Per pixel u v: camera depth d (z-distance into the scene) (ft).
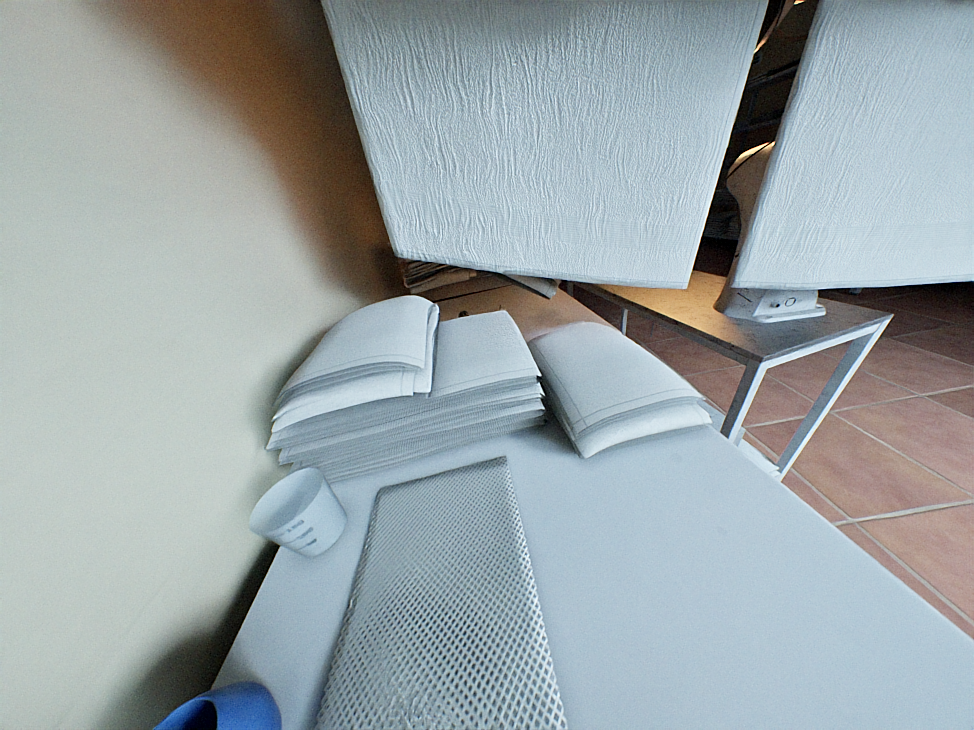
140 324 0.833
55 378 0.644
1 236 0.616
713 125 1.154
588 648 0.614
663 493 0.872
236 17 1.707
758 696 0.521
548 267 1.468
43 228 0.682
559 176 1.248
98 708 0.593
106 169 0.842
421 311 1.358
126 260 0.837
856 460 3.374
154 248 0.923
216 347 1.057
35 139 0.706
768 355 1.835
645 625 0.629
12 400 0.579
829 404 2.442
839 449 3.525
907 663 0.523
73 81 0.813
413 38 1.000
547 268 1.471
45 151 0.719
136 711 0.644
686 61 1.047
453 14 0.970
